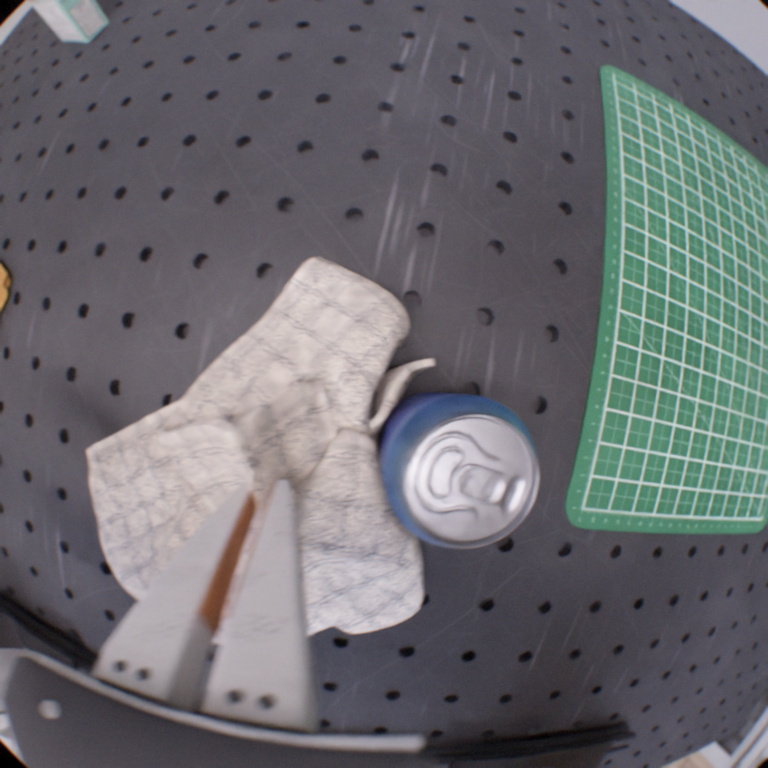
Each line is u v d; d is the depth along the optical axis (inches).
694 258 11.14
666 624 11.08
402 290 10.63
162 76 10.24
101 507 9.34
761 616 11.52
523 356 10.80
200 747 2.11
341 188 10.57
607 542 10.91
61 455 9.96
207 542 5.04
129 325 10.57
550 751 9.43
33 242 10.10
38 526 9.82
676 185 11.16
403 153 10.69
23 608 9.61
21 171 9.82
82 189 10.15
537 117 10.97
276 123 10.48
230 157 10.39
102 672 2.72
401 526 7.93
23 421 9.85
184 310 10.29
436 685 10.56
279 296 10.45
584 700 10.87
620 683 10.96
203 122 10.34
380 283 10.60
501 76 10.93
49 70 9.80
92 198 10.09
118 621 9.96
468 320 10.72
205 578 4.40
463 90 10.83
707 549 11.20
